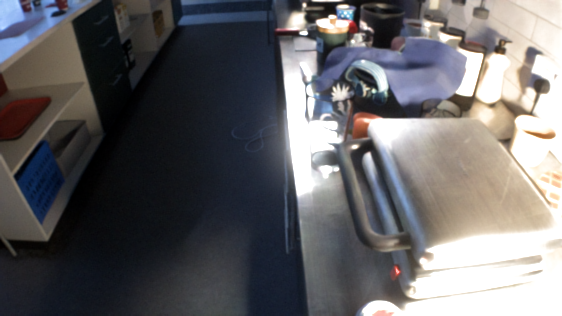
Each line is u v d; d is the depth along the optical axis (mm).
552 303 435
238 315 1396
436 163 514
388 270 508
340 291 484
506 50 873
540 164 691
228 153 2266
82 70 1980
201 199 1941
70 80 2014
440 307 453
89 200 1937
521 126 720
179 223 1802
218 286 1507
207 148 2313
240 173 2109
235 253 1650
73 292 1457
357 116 721
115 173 2128
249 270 1574
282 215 1838
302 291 1103
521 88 824
